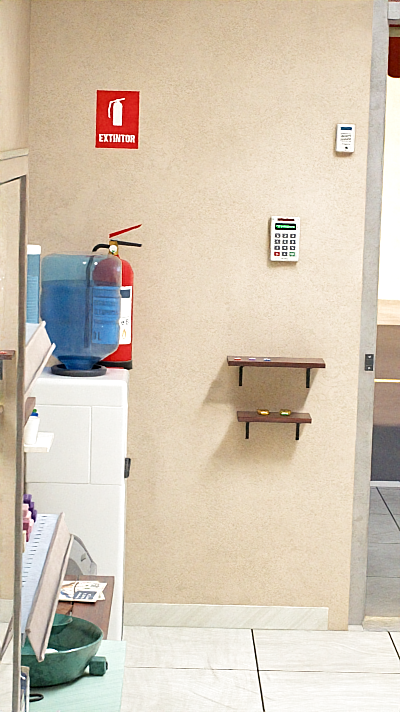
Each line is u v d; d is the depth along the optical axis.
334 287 6.321
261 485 6.412
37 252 5.568
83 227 6.281
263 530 6.434
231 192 6.272
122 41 6.198
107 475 5.816
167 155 6.252
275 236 6.265
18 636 2.095
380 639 6.386
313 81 6.224
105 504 5.828
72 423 5.791
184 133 6.242
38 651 2.176
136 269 6.303
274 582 6.460
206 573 6.453
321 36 6.204
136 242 6.291
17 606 2.090
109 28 6.191
